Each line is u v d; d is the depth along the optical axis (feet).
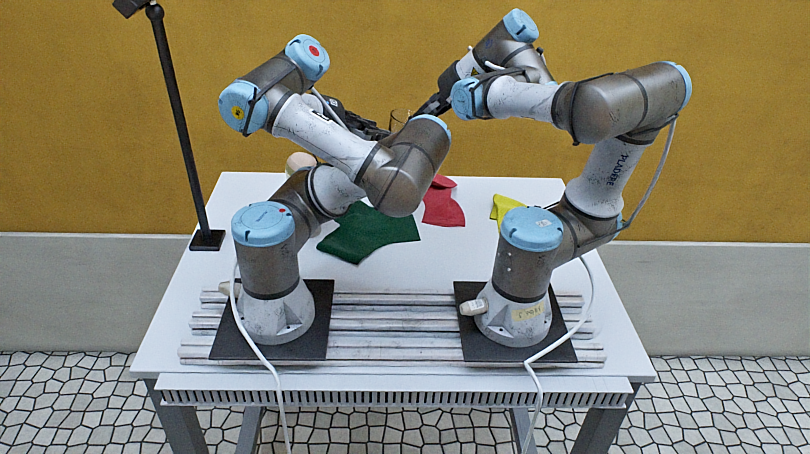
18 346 6.396
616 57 4.448
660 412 6.068
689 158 5.047
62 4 4.119
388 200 2.198
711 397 6.251
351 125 2.983
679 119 4.801
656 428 5.904
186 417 3.131
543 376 2.840
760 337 6.537
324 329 2.883
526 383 2.801
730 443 5.787
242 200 4.028
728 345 6.617
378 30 4.280
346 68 4.463
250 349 2.759
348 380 2.781
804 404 6.215
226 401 2.781
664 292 6.042
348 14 4.202
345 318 2.992
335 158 2.219
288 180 2.901
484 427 5.846
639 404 6.143
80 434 5.629
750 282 5.972
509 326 2.789
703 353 6.701
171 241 5.475
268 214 2.565
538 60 2.821
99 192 5.159
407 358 2.806
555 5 4.188
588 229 2.695
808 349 6.691
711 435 5.857
